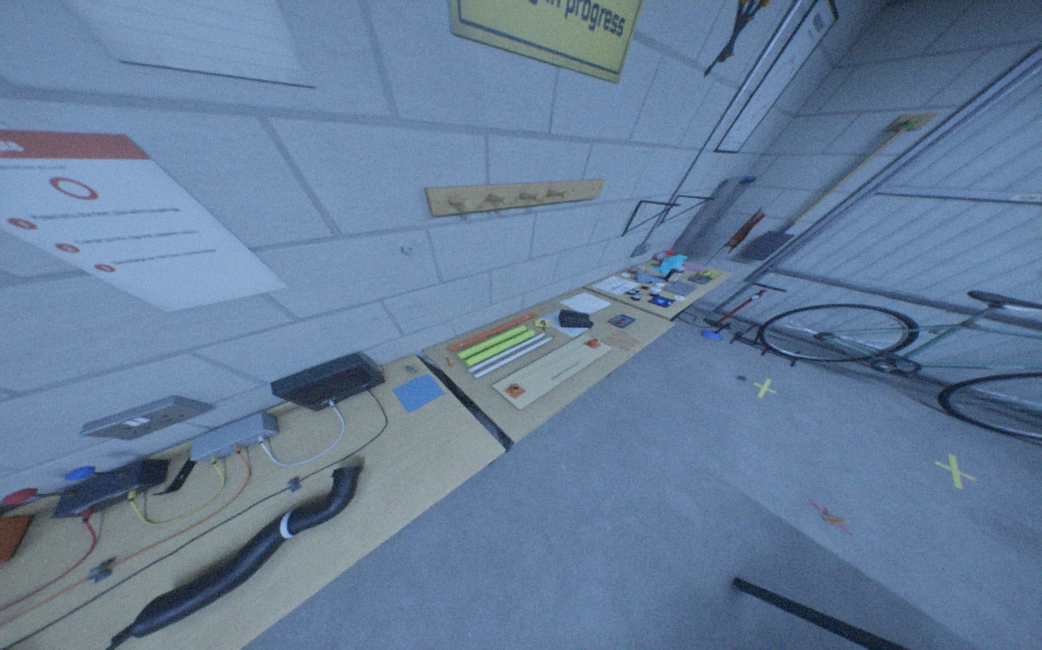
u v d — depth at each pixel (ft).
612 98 2.085
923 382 5.679
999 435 4.588
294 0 0.937
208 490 1.822
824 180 5.024
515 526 3.342
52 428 1.488
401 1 1.083
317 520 1.567
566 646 2.526
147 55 0.848
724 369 5.933
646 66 2.051
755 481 3.860
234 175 1.170
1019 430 4.681
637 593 2.843
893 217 4.774
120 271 1.176
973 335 4.926
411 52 1.212
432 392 2.608
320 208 1.465
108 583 1.423
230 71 0.961
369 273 1.959
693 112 2.873
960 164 4.042
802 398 5.238
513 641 2.547
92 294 1.186
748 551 3.165
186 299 1.400
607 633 2.599
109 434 1.601
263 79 1.018
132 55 0.834
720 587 2.893
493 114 1.636
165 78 0.902
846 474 3.969
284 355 2.059
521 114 1.743
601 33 1.645
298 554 1.539
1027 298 4.312
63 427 1.517
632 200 3.555
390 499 1.793
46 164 0.885
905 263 4.980
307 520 1.553
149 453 1.994
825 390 5.433
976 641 2.593
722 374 5.792
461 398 4.922
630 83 2.081
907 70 3.855
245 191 1.230
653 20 1.799
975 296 3.867
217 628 1.295
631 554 3.123
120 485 1.686
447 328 3.191
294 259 1.577
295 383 2.000
